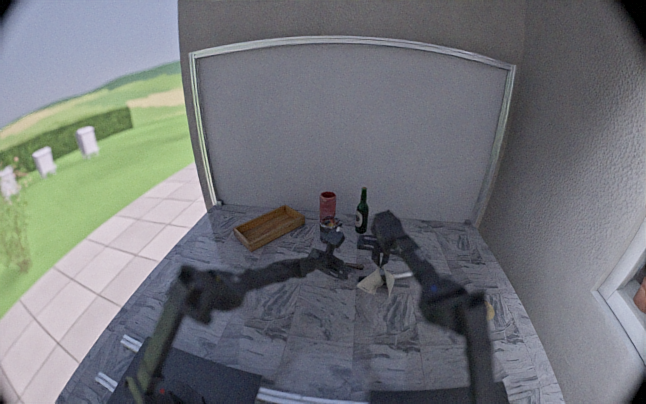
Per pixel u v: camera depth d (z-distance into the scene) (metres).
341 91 0.893
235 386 0.437
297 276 0.553
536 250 0.704
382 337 0.598
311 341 0.594
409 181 1.051
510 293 0.679
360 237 0.697
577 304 0.437
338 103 0.921
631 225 0.274
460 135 0.895
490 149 0.893
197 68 0.892
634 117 0.236
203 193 1.413
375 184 1.087
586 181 0.458
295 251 0.939
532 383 0.375
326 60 0.834
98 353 0.447
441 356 0.522
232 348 0.560
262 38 0.900
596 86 0.354
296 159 1.083
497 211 1.034
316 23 0.839
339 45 0.794
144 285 0.723
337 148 1.026
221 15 0.847
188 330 0.592
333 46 0.799
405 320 0.644
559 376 0.406
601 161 0.387
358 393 0.458
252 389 0.435
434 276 0.402
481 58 0.688
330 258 0.680
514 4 0.586
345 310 0.689
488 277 0.765
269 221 1.110
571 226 0.524
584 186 0.467
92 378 0.373
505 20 0.646
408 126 0.922
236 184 1.203
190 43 0.931
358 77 0.852
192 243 0.963
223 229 1.064
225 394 0.415
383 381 0.481
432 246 0.954
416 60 0.773
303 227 1.087
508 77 0.702
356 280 0.800
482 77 0.744
